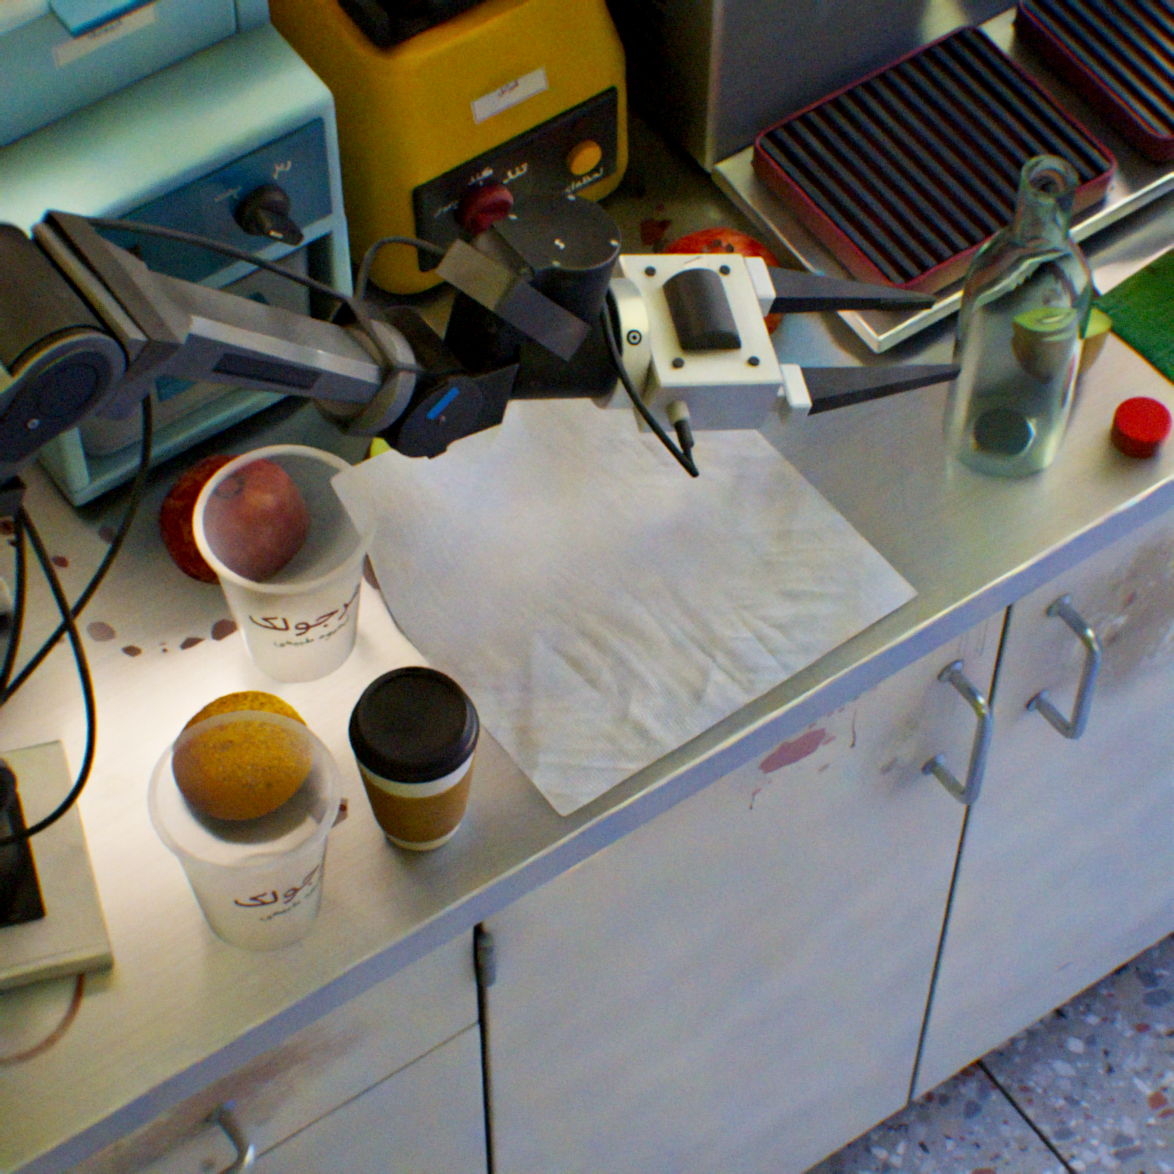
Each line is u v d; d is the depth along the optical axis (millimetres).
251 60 1757
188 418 1898
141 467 1567
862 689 1859
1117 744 2246
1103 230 2006
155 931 1742
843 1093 2440
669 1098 2229
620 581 1862
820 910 2142
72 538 1879
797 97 2003
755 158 1980
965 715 2047
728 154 2004
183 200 1729
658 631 1844
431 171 1885
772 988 2194
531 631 1843
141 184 1711
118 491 1897
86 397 1439
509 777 1794
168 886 1756
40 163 1717
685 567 1868
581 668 1830
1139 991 2725
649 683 1825
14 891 1729
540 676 1827
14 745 1804
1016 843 2270
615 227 1659
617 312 1693
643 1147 2269
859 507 1893
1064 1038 2702
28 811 1760
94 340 1415
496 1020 1959
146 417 1555
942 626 1862
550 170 1946
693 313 1705
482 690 1823
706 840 1949
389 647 1839
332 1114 1918
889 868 2161
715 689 1824
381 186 1886
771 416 1928
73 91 1723
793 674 1830
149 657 1835
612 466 1906
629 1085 2167
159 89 1746
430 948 1769
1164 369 1946
